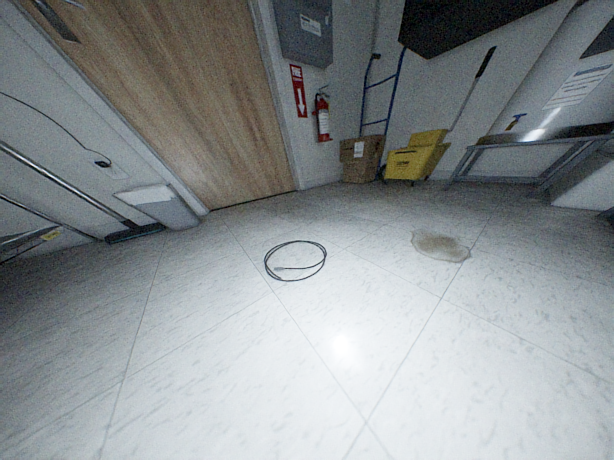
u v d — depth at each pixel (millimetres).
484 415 172
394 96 1049
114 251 650
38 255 690
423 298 310
